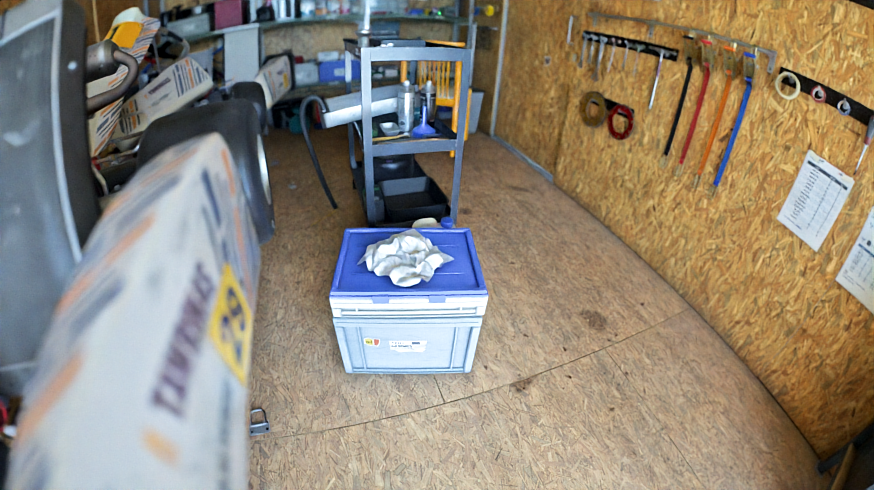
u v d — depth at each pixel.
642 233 1.580
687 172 1.250
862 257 0.524
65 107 0.184
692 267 1.296
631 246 1.669
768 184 0.876
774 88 0.753
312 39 2.852
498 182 2.212
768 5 0.642
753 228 0.970
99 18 1.209
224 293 0.285
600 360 1.093
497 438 0.869
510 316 1.261
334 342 1.119
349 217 1.771
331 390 0.968
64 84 0.176
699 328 1.202
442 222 1.256
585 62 1.706
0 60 0.116
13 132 0.149
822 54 0.519
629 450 0.810
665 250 1.445
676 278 1.394
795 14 0.555
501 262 1.526
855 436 0.452
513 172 2.369
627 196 1.643
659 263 1.491
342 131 2.985
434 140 1.150
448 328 0.925
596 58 1.616
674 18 1.072
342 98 1.447
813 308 0.723
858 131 0.475
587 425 0.892
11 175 0.156
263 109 1.214
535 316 1.265
